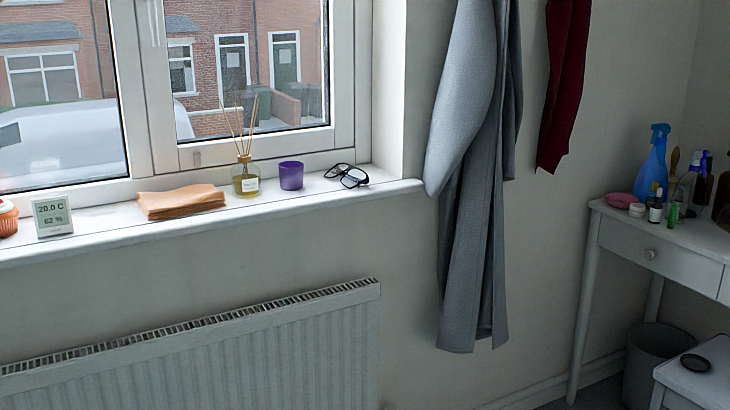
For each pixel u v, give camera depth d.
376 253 1.591
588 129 1.822
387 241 1.596
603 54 1.753
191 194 1.378
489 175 1.490
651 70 1.875
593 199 1.935
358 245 1.556
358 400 1.626
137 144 1.370
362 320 1.548
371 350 1.590
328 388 1.570
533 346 2.028
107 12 1.273
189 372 1.355
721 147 1.915
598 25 1.708
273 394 1.485
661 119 1.973
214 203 1.359
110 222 1.282
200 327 1.337
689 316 2.120
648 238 1.718
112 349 1.255
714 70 1.891
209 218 1.305
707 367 1.594
